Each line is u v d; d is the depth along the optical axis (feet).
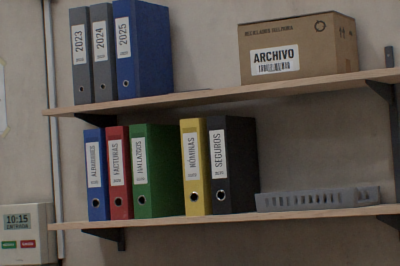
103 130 11.178
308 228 10.846
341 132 10.689
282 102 11.025
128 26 10.953
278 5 11.073
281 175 11.012
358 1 10.629
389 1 10.466
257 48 10.239
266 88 10.110
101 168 11.088
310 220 10.837
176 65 11.680
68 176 12.384
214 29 11.450
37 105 12.636
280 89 10.163
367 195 10.535
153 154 10.914
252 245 11.162
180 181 11.443
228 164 10.339
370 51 10.553
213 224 11.402
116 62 11.028
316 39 9.956
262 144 11.130
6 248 12.354
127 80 10.949
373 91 10.528
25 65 12.741
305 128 10.888
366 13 10.583
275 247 11.028
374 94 10.522
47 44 12.517
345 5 10.698
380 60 10.499
